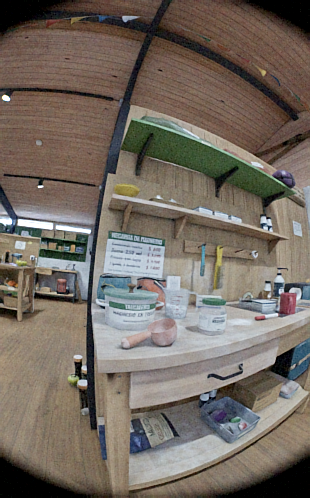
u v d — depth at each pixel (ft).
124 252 2.821
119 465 0.835
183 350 1.155
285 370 3.379
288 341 1.799
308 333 2.051
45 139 7.230
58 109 5.839
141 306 1.577
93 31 2.974
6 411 1.830
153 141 2.730
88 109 6.132
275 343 1.581
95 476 1.065
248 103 5.688
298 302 2.974
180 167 3.484
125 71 4.687
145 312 1.600
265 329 1.543
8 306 7.182
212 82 5.040
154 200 2.665
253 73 4.239
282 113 5.734
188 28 2.916
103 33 3.111
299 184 5.890
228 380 1.298
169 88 5.447
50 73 4.179
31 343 5.286
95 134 7.467
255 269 3.867
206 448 1.423
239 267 3.671
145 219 3.023
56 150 8.035
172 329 1.210
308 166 5.388
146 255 2.945
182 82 5.166
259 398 2.102
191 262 3.241
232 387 3.050
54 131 6.901
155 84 5.280
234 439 1.458
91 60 4.064
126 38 3.405
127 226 2.897
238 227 3.313
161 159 3.257
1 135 6.231
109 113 6.464
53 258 14.768
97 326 1.532
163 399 1.069
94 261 2.689
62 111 5.980
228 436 1.514
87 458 1.412
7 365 3.430
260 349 1.478
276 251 4.354
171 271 3.078
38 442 1.430
